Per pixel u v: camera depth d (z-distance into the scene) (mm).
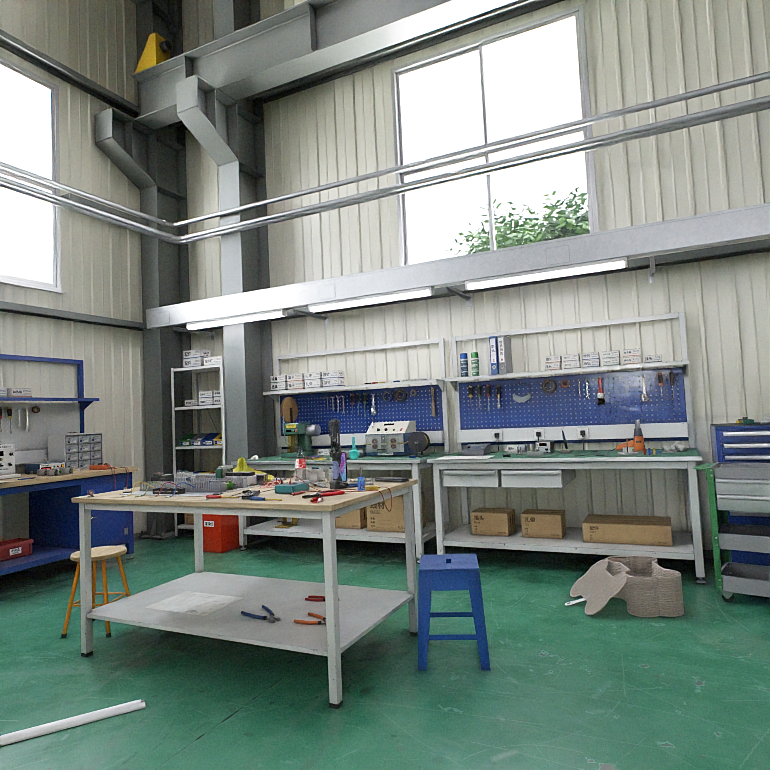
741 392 4255
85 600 2992
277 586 3323
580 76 4836
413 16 4719
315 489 2890
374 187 5677
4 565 4292
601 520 4217
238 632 2620
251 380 5955
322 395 5791
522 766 1893
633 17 4683
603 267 4138
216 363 6093
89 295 5814
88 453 5289
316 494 2598
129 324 6026
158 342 6211
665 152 4547
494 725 2148
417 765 1925
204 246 6612
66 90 5739
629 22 4693
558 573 4090
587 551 4005
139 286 6382
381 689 2474
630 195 4645
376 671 2652
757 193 4265
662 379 4413
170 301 6535
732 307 4305
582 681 2461
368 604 2926
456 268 4608
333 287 5099
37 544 5005
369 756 1989
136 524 6113
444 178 4681
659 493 4484
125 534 5138
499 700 2332
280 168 6166
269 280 6142
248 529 5292
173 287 6590
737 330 4279
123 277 6199
